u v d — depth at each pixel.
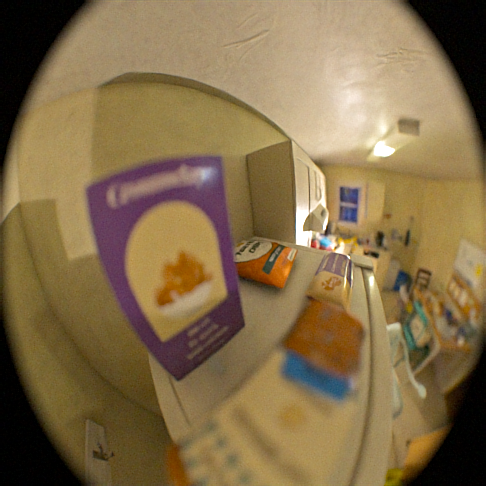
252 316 0.273
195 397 0.119
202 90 0.365
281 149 0.524
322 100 0.420
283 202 0.618
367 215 1.739
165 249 0.118
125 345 0.258
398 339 0.397
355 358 0.061
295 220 0.600
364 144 0.745
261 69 0.290
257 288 0.359
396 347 0.392
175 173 0.112
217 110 0.467
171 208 0.117
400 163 0.616
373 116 0.308
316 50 0.138
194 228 0.142
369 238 1.823
